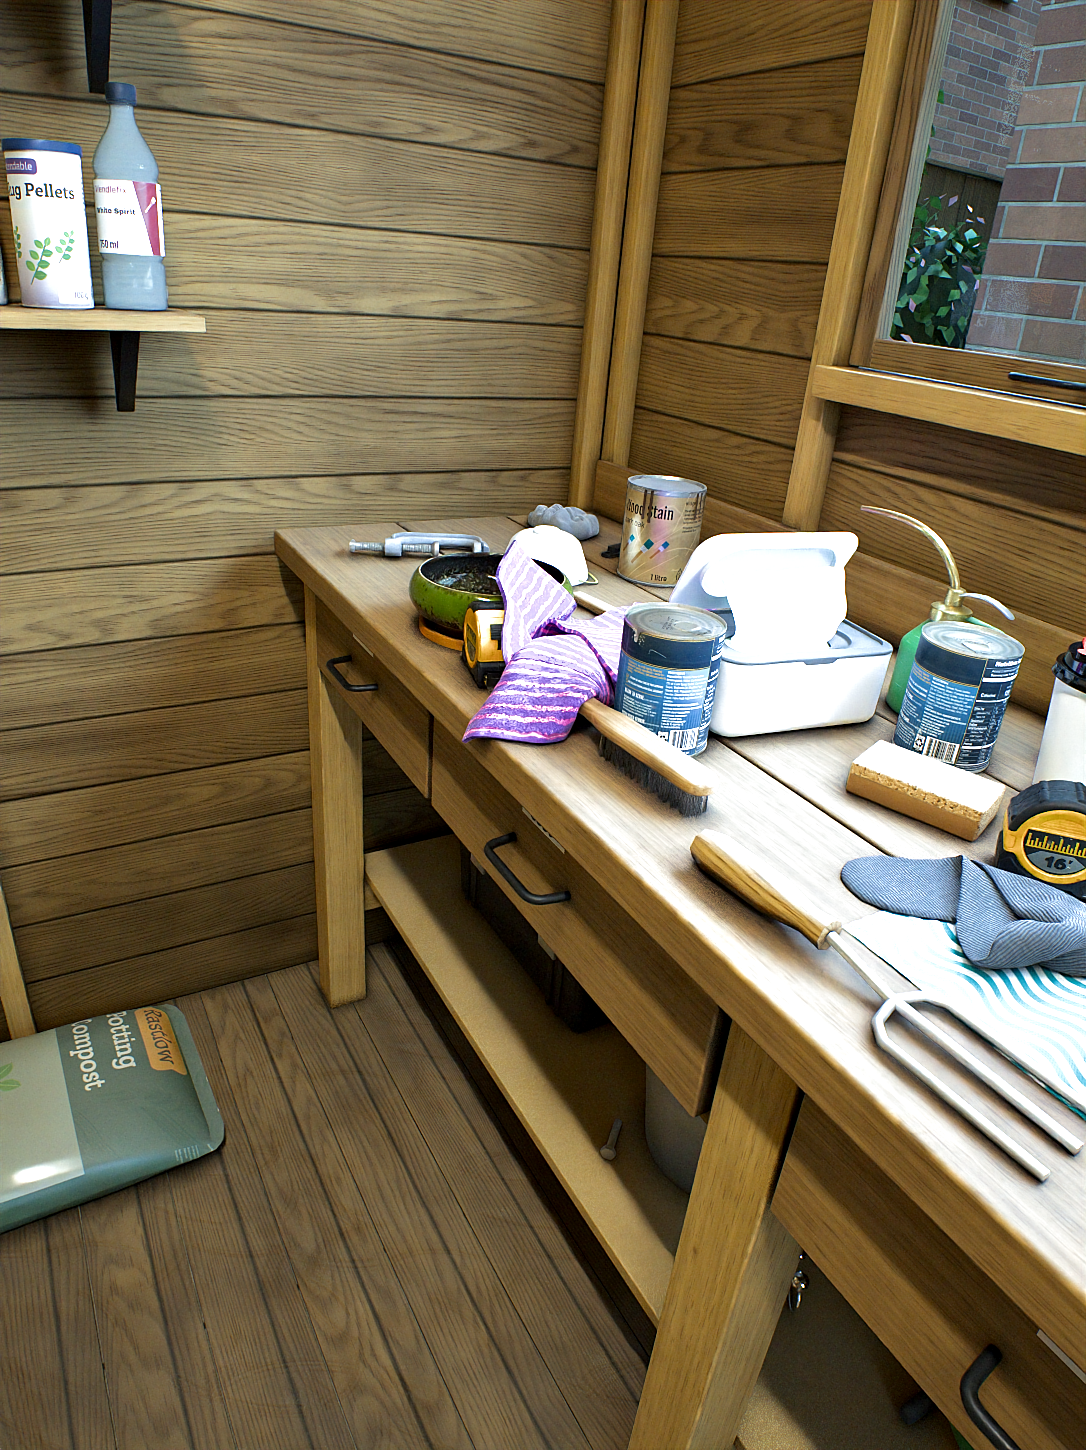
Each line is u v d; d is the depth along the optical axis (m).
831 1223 0.556
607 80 1.362
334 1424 1.062
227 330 1.260
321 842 1.543
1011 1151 0.437
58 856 1.455
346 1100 1.502
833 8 1.077
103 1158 1.279
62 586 1.292
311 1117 1.465
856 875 0.646
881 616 1.110
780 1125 0.595
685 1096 0.678
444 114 1.278
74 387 1.196
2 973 1.453
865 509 0.933
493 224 1.380
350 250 1.295
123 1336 1.129
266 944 1.732
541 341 1.500
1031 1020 0.528
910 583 1.065
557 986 1.298
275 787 1.602
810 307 1.193
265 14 1.121
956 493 1.052
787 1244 0.677
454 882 1.598
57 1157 1.260
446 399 1.461
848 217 1.076
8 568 1.247
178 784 1.508
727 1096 0.642
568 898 0.785
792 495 1.231
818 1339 0.926
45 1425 1.025
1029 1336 0.437
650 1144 1.116
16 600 1.269
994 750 0.862
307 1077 1.538
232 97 1.143
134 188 1.027
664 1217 1.045
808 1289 0.918
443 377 1.444
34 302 1.026
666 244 1.418
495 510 1.590
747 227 1.265
